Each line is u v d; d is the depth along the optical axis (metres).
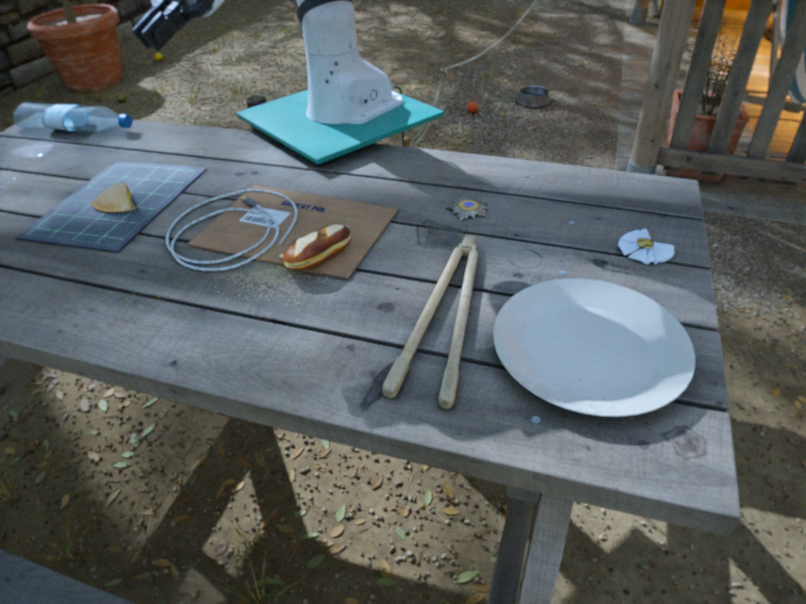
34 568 0.857
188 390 0.734
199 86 3.721
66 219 1.051
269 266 0.921
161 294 0.876
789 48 2.068
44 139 1.353
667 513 0.598
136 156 1.251
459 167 1.153
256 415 0.721
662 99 2.254
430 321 0.809
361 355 0.763
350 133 1.223
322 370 0.745
